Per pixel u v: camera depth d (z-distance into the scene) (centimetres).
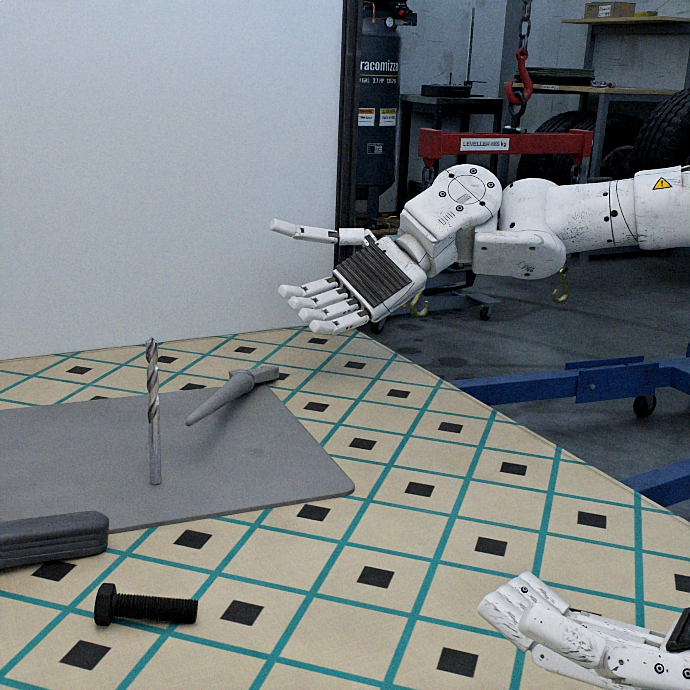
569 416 288.5
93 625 57.9
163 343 114.4
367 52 504.9
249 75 109.7
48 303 106.4
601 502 76.9
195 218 111.9
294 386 101.2
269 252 118.1
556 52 620.0
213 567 64.9
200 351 111.8
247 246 116.4
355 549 68.0
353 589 62.9
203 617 59.1
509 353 349.2
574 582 64.8
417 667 55.1
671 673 31.9
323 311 99.1
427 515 73.5
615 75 572.2
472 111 568.1
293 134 114.8
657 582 65.3
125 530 69.2
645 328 390.3
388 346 352.0
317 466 80.6
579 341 368.1
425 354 344.1
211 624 58.4
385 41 506.7
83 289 107.9
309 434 87.4
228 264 115.9
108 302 109.9
